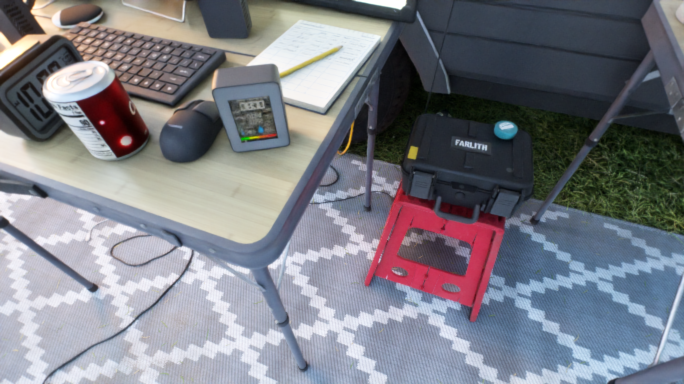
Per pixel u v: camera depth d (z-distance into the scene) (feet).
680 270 3.369
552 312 3.144
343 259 3.538
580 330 3.042
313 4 2.098
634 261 3.438
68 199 1.283
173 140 1.247
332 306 3.236
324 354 2.972
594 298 3.216
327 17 2.027
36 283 3.466
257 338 3.074
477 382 2.804
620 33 2.381
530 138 2.270
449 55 2.912
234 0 1.738
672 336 2.984
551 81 2.773
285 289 3.354
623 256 3.476
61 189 1.229
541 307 3.176
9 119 1.261
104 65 1.195
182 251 3.647
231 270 1.508
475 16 2.626
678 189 4.013
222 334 3.100
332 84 1.534
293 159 1.295
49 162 1.320
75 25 1.991
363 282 3.377
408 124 4.866
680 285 1.519
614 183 4.092
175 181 1.241
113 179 1.255
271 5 2.151
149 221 1.134
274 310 1.804
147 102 1.546
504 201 2.066
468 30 2.714
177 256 3.611
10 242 3.774
